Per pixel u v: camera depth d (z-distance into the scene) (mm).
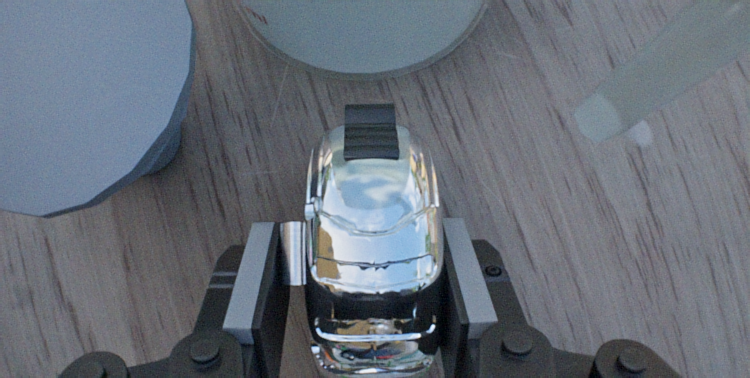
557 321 157
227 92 170
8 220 161
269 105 170
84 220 161
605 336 157
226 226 162
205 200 163
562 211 164
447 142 168
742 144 170
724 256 162
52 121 105
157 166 161
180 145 167
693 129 171
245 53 173
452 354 96
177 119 110
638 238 163
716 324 157
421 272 96
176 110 108
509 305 97
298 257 108
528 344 79
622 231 163
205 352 78
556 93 172
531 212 164
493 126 169
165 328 155
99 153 103
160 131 105
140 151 104
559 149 168
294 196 164
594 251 162
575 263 161
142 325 155
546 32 177
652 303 159
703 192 166
